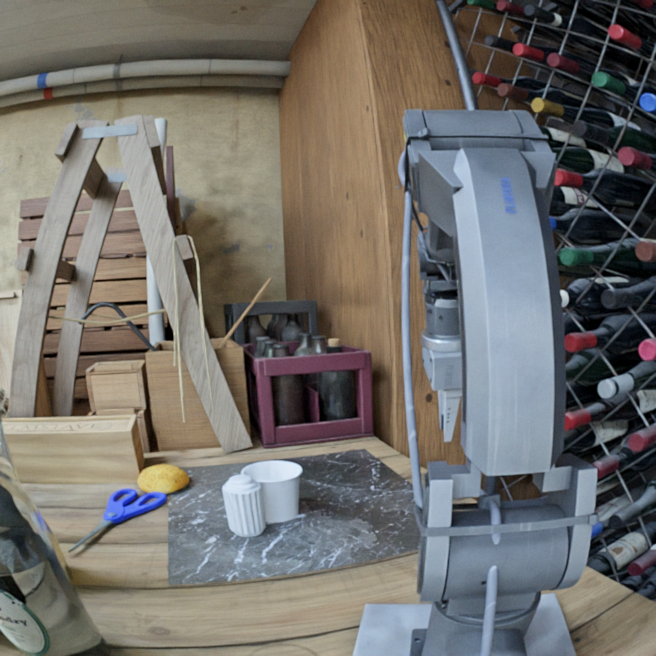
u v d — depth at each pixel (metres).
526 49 0.536
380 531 0.454
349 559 0.395
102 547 0.397
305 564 0.388
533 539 0.173
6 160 1.346
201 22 1.133
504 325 0.189
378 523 0.475
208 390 0.741
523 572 0.165
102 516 0.478
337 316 1.132
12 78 1.192
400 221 0.822
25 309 0.647
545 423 0.181
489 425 0.186
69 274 0.914
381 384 0.897
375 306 0.900
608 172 0.568
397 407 0.841
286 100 1.499
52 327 1.141
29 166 1.380
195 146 1.558
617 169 0.657
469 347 0.199
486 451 0.185
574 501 0.173
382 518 0.487
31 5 0.745
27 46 0.995
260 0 1.030
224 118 1.577
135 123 0.674
